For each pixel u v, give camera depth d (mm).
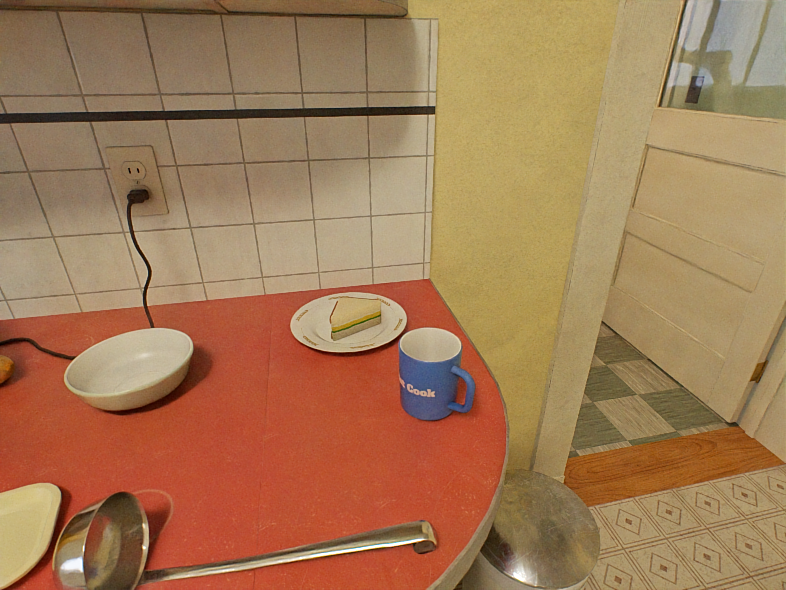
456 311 992
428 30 719
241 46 673
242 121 719
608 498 1494
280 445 518
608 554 1322
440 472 483
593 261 989
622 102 836
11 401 586
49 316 787
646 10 769
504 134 833
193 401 586
